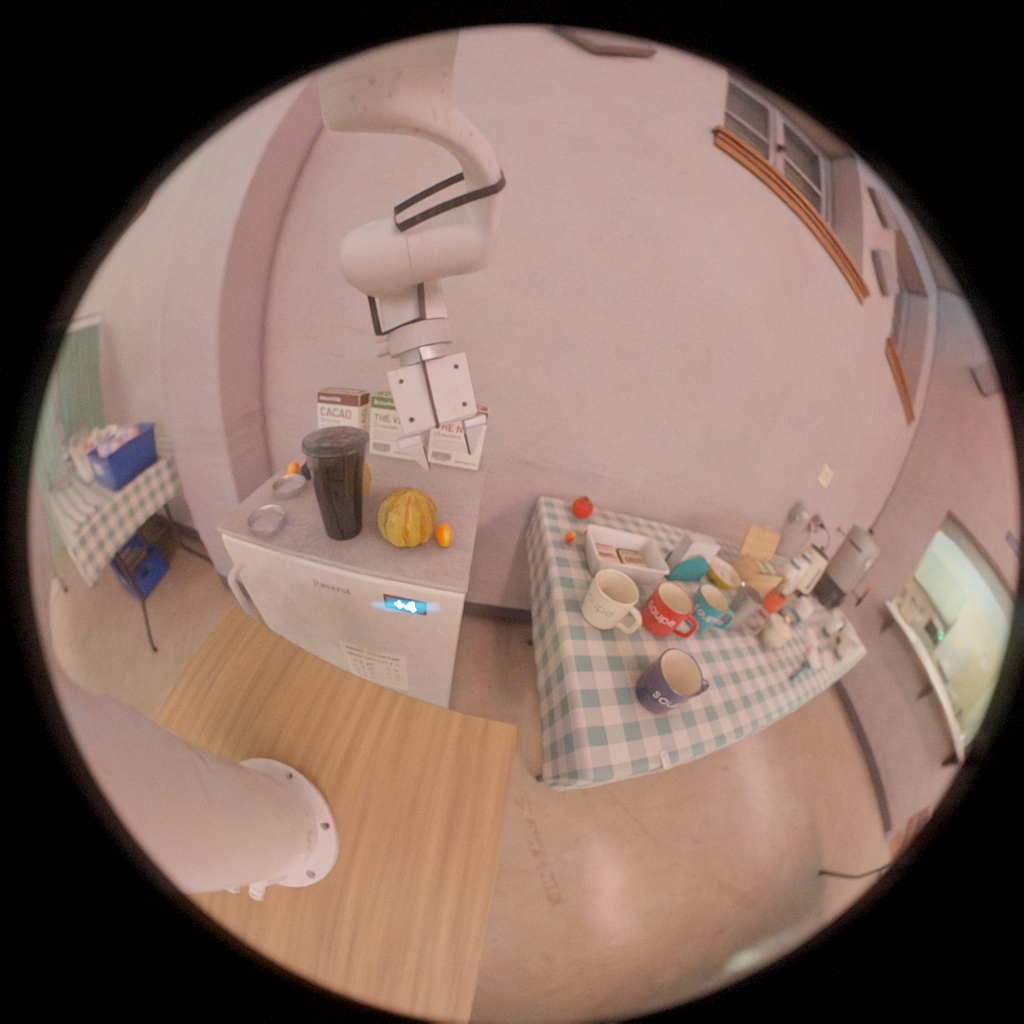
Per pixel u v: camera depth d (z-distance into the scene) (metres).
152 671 0.343
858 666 1.055
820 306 0.451
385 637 0.451
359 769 0.161
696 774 0.794
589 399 0.770
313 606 0.401
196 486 0.571
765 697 0.408
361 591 0.377
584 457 0.881
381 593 0.380
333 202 0.308
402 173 0.300
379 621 0.422
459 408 0.310
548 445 0.853
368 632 0.443
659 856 0.483
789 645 0.566
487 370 0.709
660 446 0.861
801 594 0.812
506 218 0.444
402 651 0.480
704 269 0.498
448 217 0.129
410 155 0.258
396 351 0.244
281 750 0.138
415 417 0.293
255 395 0.597
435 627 0.431
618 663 0.445
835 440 0.802
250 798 0.053
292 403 0.682
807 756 0.756
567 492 0.954
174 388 0.348
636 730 0.342
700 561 0.671
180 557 0.819
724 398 0.750
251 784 0.064
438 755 0.198
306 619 0.426
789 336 0.572
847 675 1.140
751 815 0.553
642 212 0.410
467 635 1.220
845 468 0.893
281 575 0.356
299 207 0.274
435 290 0.222
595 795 0.725
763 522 1.084
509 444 0.845
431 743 0.206
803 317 0.508
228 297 0.294
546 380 0.734
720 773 0.785
